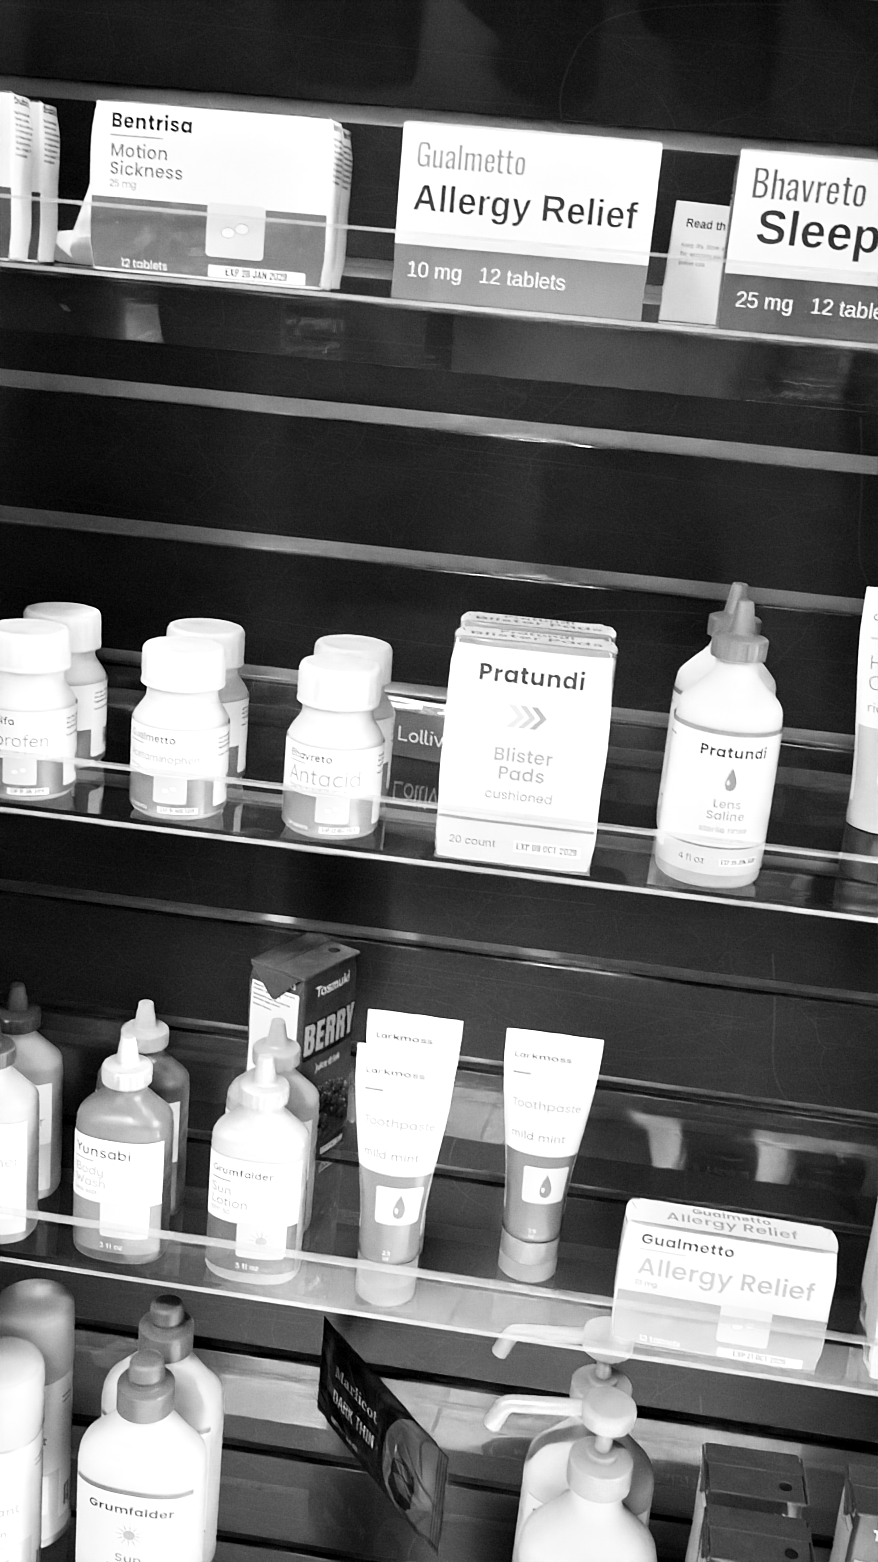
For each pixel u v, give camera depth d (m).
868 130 0.795
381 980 0.957
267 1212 0.741
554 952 0.952
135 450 0.886
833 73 0.790
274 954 0.839
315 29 0.814
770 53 0.791
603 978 0.939
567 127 0.824
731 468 0.849
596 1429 0.766
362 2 0.808
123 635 0.917
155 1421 0.791
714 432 0.845
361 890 0.943
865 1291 0.764
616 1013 0.944
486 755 0.667
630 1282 0.730
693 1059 0.947
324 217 0.615
